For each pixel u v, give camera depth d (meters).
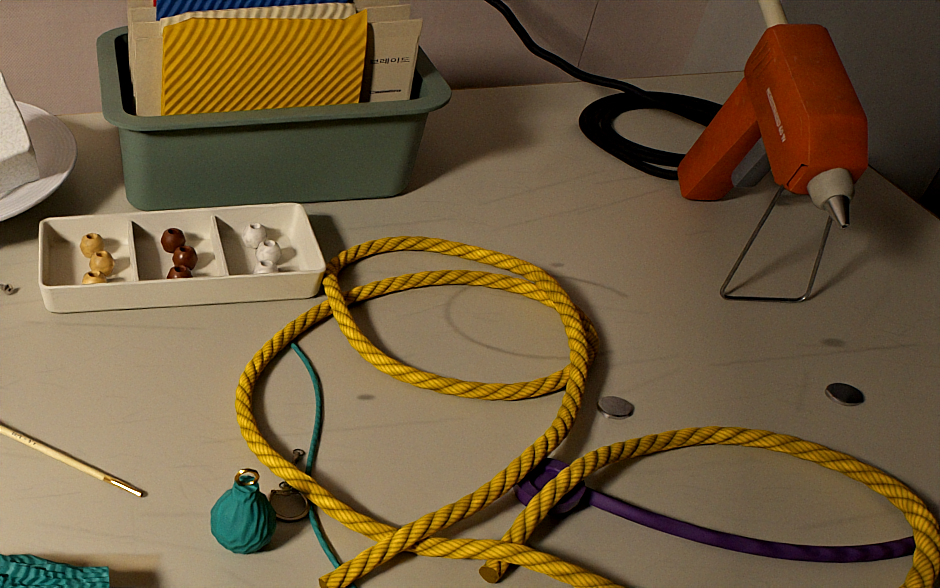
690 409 0.539
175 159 0.691
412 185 0.736
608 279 0.633
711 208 0.689
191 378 0.583
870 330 0.580
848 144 0.536
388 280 0.628
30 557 0.454
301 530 0.490
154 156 0.689
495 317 0.610
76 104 0.981
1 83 0.681
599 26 0.940
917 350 0.565
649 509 0.487
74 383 0.586
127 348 0.608
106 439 0.548
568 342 0.566
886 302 0.599
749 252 0.647
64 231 0.687
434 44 0.948
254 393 0.570
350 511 0.483
